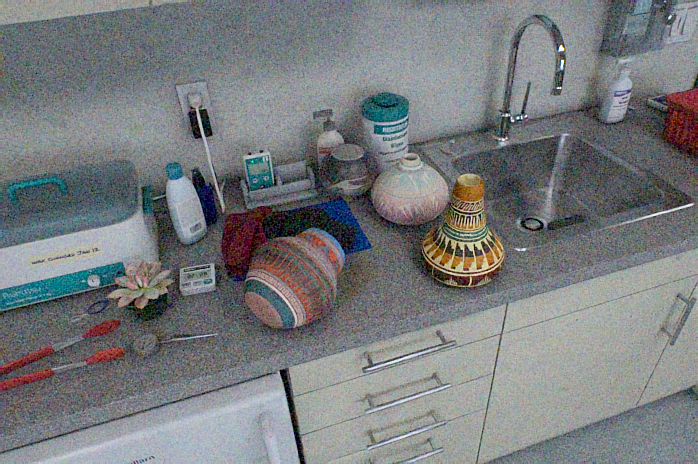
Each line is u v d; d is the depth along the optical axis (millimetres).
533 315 1148
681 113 1348
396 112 1218
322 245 918
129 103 1182
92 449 844
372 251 1112
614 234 1117
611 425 1730
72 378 882
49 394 859
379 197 1157
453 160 1403
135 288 949
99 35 1085
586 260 1055
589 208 1474
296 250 864
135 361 905
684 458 1629
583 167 1470
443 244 996
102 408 839
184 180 1083
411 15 1272
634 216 1157
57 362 912
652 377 1530
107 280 1041
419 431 1197
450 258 983
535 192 1560
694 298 1258
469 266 974
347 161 1170
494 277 1004
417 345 1076
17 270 969
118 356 906
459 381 1208
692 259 1223
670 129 1440
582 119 1556
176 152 1284
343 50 1269
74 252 985
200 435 905
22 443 828
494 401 1314
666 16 1425
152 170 1291
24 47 1055
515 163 1489
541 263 1055
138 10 1081
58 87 1117
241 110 1274
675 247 1098
